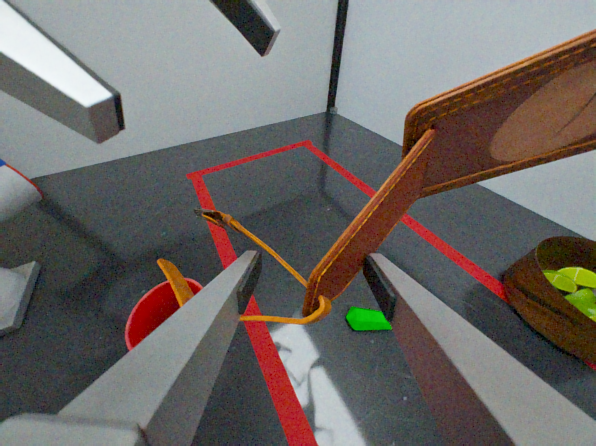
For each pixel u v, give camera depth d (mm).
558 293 291
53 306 379
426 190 107
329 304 82
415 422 269
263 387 295
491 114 72
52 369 313
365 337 338
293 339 337
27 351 330
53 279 417
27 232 505
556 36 411
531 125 78
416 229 498
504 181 564
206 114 795
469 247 460
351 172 671
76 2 499
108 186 632
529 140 85
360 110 902
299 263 436
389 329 346
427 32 590
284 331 345
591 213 456
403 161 69
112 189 621
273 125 942
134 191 613
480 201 566
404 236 484
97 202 580
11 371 312
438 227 502
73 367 314
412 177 80
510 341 332
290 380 300
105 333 347
